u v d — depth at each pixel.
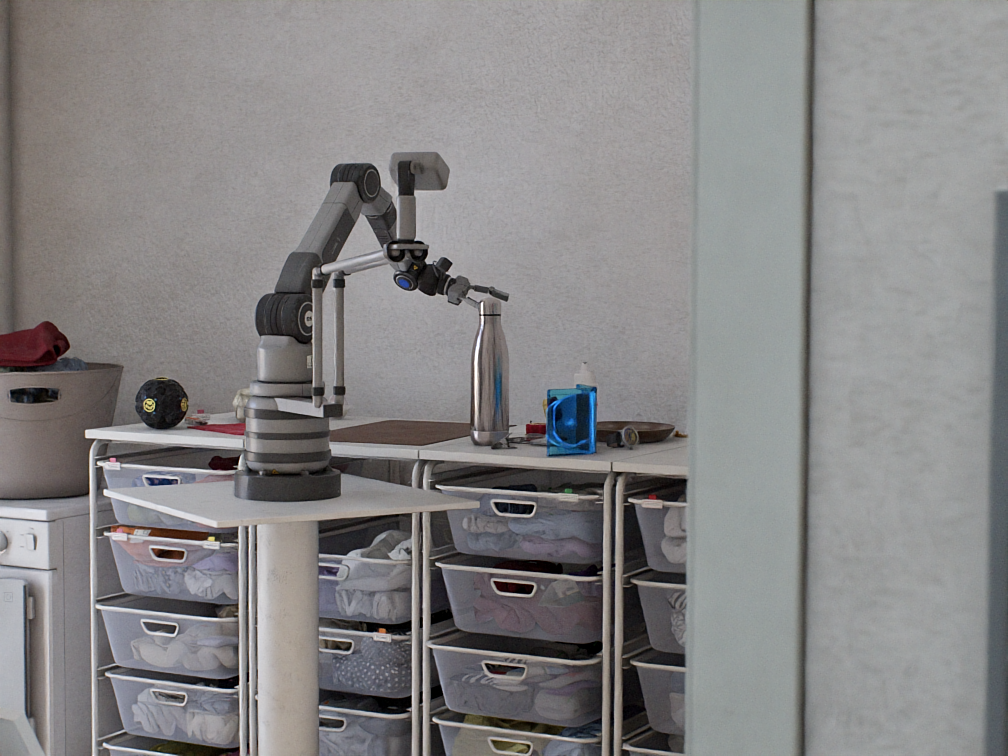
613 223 4.696
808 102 1.202
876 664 1.209
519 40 4.784
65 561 4.677
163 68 5.280
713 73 1.224
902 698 1.203
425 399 4.963
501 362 4.202
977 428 1.172
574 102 4.726
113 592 4.830
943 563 1.186
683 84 4.594
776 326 1.214
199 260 5.261
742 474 1.230
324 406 3.711
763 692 1.232
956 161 1.169
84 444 4.848
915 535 1.193
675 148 4.612
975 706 1.182
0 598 4.645
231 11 5.168
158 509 3.811
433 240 4.926
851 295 1.203
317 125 5.065
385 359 5.010
